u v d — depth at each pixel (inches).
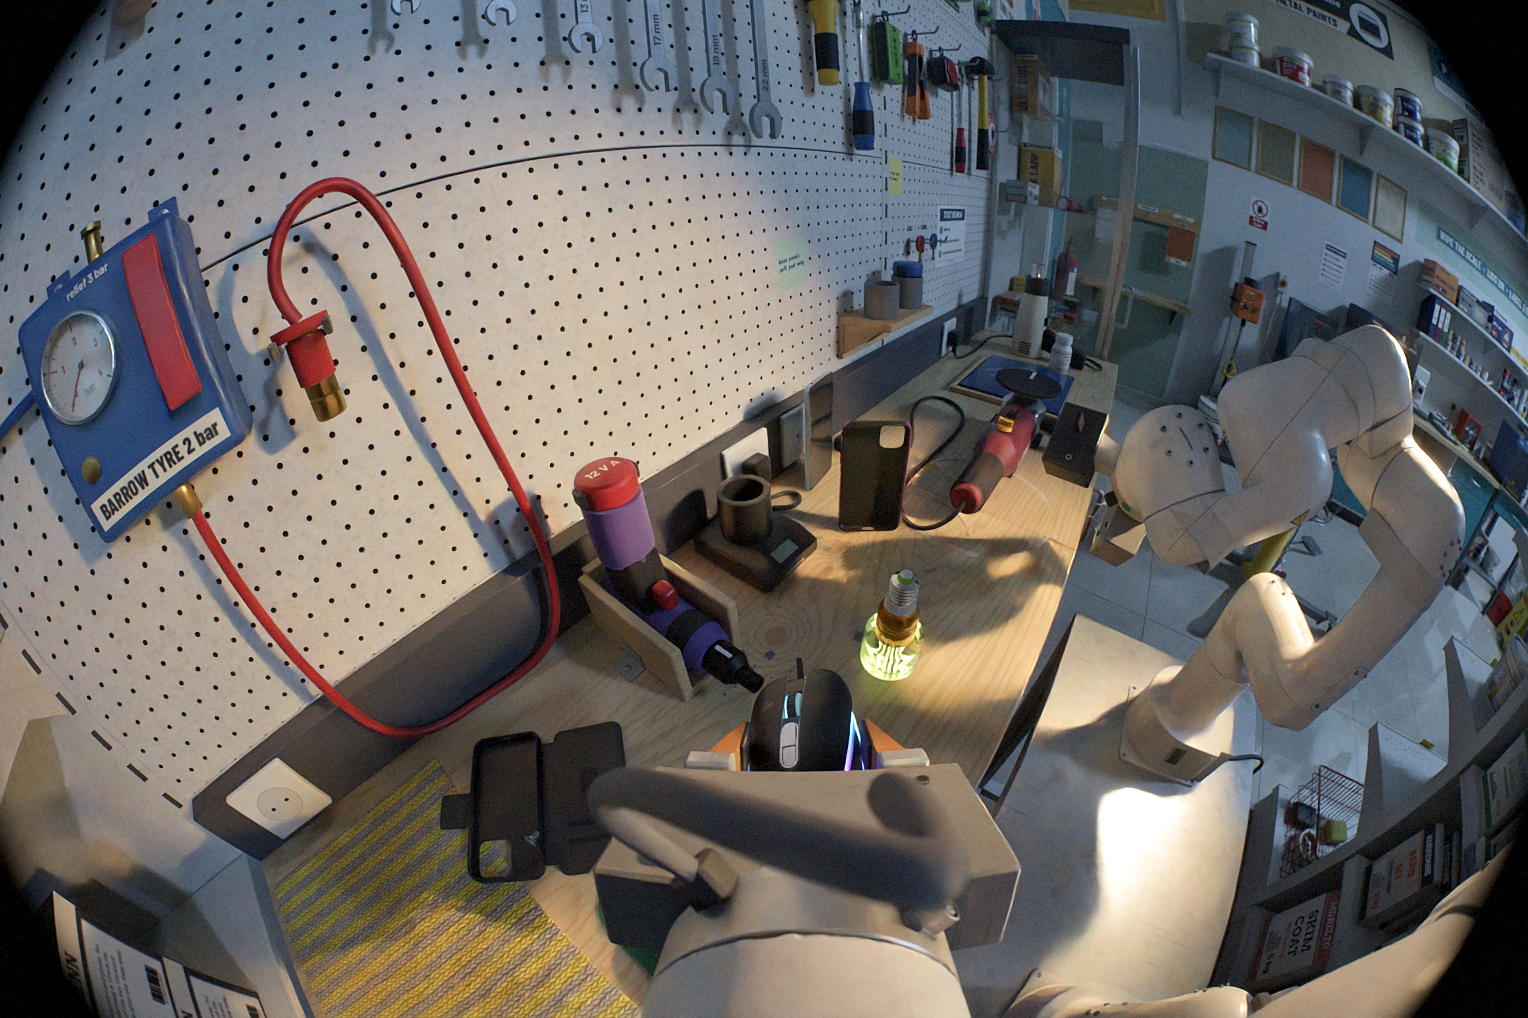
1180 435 10.23
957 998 2.38
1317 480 7.22
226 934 6.10
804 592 21.03
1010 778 19.52
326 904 9.05
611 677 17.98
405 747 14.79
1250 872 23.68
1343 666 6.85
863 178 25.86
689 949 3.03
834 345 30.24
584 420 18.35
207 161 4.69
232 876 8.30
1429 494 4.14
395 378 12.06
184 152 3.93
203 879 7.35
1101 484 83.75
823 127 21.47
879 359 33.30
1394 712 26.59
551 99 11.62
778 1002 2.19
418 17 6.94
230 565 8.25
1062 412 15.20
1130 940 10.79
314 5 4.32
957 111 30.88
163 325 4.45
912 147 28.69
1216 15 36.85
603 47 11.72
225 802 8.35
